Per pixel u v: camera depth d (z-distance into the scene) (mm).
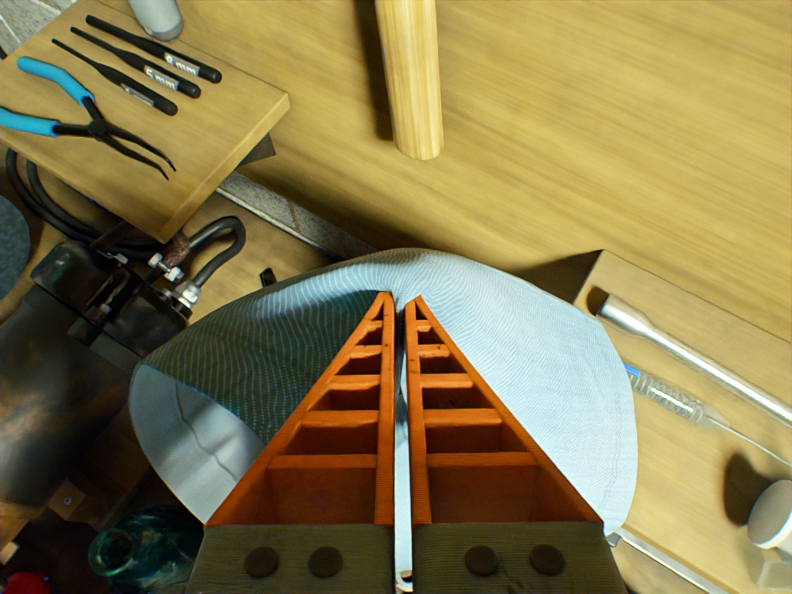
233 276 700
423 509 79
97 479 583
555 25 254
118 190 393
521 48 275
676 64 236
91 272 484
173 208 385
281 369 145
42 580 558
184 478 208
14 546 490
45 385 468
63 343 477
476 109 328
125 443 599
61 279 481
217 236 725
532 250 414
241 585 69
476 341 189
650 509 297
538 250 409
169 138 411
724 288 330
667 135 268
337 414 100
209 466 212
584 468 272
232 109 422
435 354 120
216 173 400
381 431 95
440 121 321
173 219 385
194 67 427
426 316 134
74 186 406
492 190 382
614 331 339
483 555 71
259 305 160
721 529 291
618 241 351
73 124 420
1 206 580
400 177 436
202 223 734
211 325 160
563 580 68
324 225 652
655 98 255
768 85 221
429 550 73
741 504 296
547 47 266
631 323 325
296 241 719
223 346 150
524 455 89
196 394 219
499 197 384
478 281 204
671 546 289
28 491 472
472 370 112
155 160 403
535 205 369
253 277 699
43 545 574
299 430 98
